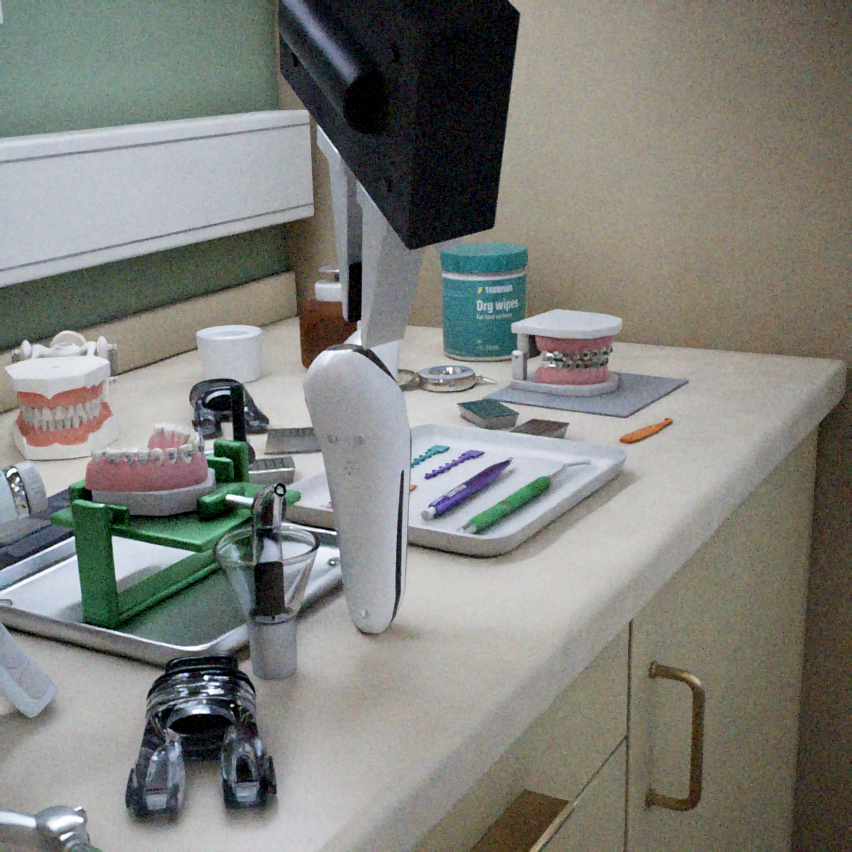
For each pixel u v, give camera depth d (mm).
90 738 588
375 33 444
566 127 1286
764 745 1199
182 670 588
